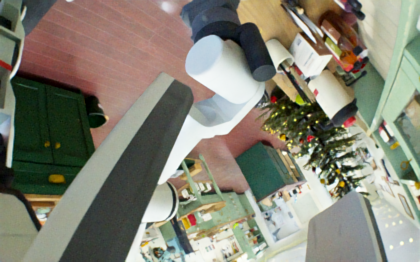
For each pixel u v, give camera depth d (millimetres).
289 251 6834
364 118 1079
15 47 597
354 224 57
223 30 368
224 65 323
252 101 391
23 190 941
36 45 1218
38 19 951
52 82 1521
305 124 2139
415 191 766
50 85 1531
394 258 1864
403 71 348
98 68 1643
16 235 309
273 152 4829
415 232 2017
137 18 1448
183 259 3871
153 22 1533
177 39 1758
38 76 1411
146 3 1380
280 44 777
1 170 404
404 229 2387
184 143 387
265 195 4343
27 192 954
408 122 618
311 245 68
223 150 4133
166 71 2003
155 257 4480
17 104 1156
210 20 384
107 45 1516
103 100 1942
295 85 749
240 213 6743
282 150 5938
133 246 433
